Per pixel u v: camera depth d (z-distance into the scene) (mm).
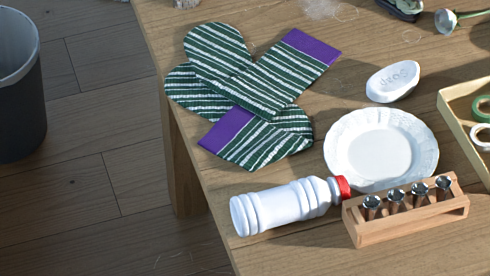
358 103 2026
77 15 3239
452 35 2117
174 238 2797
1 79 2720
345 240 1860
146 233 2807
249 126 1987
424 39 2112
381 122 1985
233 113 2003
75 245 2790
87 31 3202
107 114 3027
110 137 2982
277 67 2070
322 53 2089
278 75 2060
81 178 2907
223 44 2106
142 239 2797
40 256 2773
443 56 2087
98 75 3106
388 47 2102
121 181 2899
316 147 1971
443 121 1999
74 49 3163
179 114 2019
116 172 2916
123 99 3055
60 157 2947
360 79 2058
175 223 2822
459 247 1847
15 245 2793
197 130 1998
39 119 2911
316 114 2013
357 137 1974
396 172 1929
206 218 2829
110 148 2961
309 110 2019
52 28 3212
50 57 3148
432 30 2125
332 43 2110
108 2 3266
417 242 1855
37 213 2847
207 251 2773
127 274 2739
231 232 1873
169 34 2131
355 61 2083
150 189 2883
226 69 2066
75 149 2961
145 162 2933
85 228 2818
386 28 2130
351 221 1844
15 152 2911
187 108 2024
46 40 3185
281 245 1857
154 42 2120
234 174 1941
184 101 2030
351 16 2149
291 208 1841
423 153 1943
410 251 1845
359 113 1991
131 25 3212
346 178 1913
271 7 2166
